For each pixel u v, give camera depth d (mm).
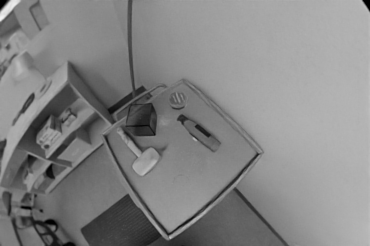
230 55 295
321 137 188
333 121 145
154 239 870
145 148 402
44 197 945
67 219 875
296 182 330
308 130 217
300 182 310
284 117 269
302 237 398
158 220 307
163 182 355
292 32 131
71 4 350
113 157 374
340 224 131
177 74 611
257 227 870
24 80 418
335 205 168
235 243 824
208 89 487
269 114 310
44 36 366
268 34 175
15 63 207
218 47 307
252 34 204
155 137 417
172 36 426
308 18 85
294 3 85
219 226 916
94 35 685
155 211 318
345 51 60
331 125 153
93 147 1169
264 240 793
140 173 334
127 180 350
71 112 825
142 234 888
